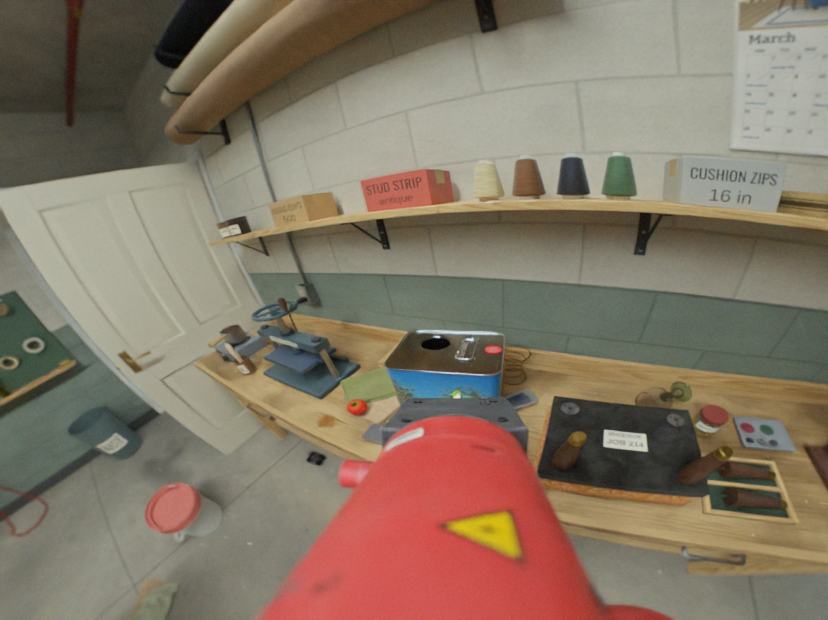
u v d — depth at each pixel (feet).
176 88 1.889
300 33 1.121
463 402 0.675
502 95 1.438
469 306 2.844
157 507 2.652
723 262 1.434
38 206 1.678
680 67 0.809
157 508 2.635
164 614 1.429
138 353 3.189
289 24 1.041
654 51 0.809
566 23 0.887
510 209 1.491
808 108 0.579
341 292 3.649
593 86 1.143
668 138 1.155
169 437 5.003
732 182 0.848
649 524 1.026
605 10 0.737
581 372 2.550
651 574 1.715
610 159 1.189
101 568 1.808
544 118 1.445
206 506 3.018
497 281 2.512
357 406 2.350
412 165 2.125
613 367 2.335
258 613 1.701
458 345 1.863
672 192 1.161
